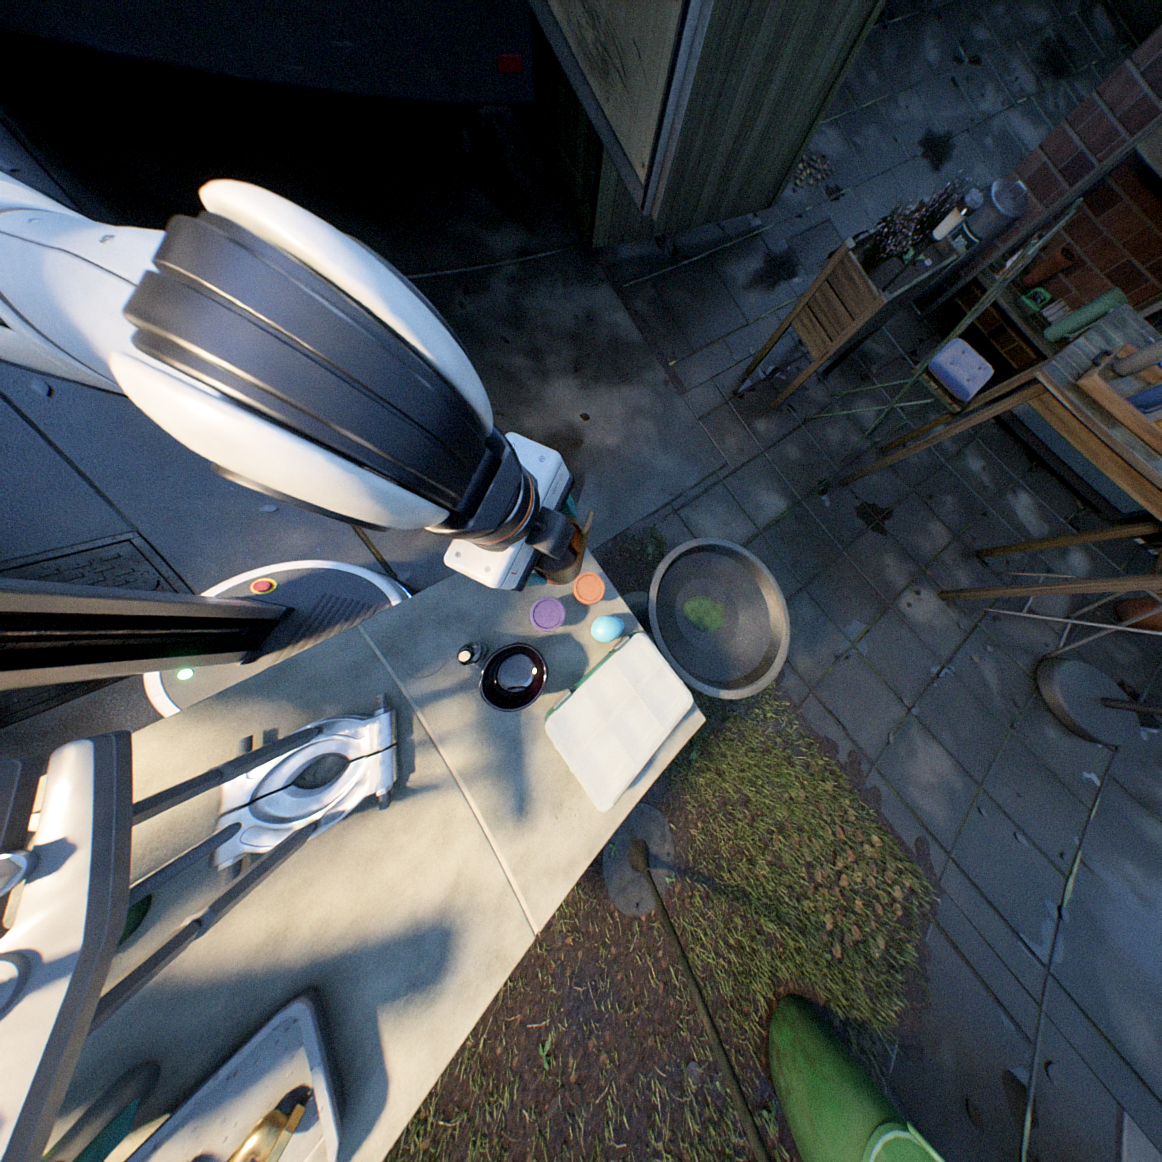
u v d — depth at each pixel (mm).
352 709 473
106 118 1386
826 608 1807
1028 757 1877
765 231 2457
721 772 1402
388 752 451
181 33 1110
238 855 408
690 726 604
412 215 1653
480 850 475
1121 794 1953
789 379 2205
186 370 71
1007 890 1636
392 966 433
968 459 2455
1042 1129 1425
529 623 566
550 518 192
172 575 1088
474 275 1679
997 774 1798
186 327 69
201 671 855
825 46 1863
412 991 434
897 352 2562
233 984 406
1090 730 1943
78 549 1063
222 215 74
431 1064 429
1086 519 2558
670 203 1943
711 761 1377
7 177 195
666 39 1024
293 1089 402
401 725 482
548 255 1858
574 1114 1063
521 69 1467
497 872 475
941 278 2625
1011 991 1520
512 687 518
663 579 807
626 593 1488
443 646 520
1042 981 1568
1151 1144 1515
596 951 1143
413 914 446
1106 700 1982
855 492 2114
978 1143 1354
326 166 1582
